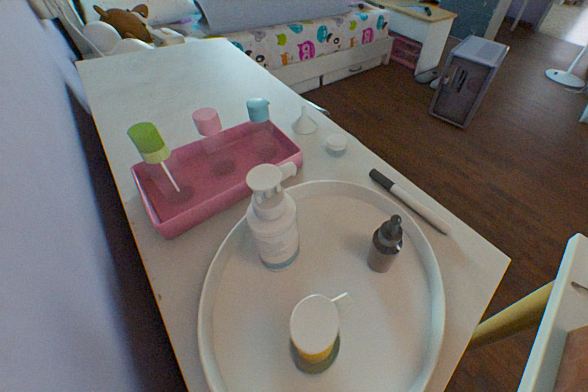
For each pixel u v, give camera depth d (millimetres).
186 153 377
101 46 867
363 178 403
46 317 157
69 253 218
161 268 275
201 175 370
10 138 225
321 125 493
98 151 497
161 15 1321
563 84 2548
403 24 2195
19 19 455
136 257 377
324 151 439
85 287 213
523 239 1156
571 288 286
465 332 261
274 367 216
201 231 311
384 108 1853
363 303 260
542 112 2066
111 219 363
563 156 1655
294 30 1573
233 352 220
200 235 307
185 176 365
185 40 1104
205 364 193
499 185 1395
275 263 255
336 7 1794
